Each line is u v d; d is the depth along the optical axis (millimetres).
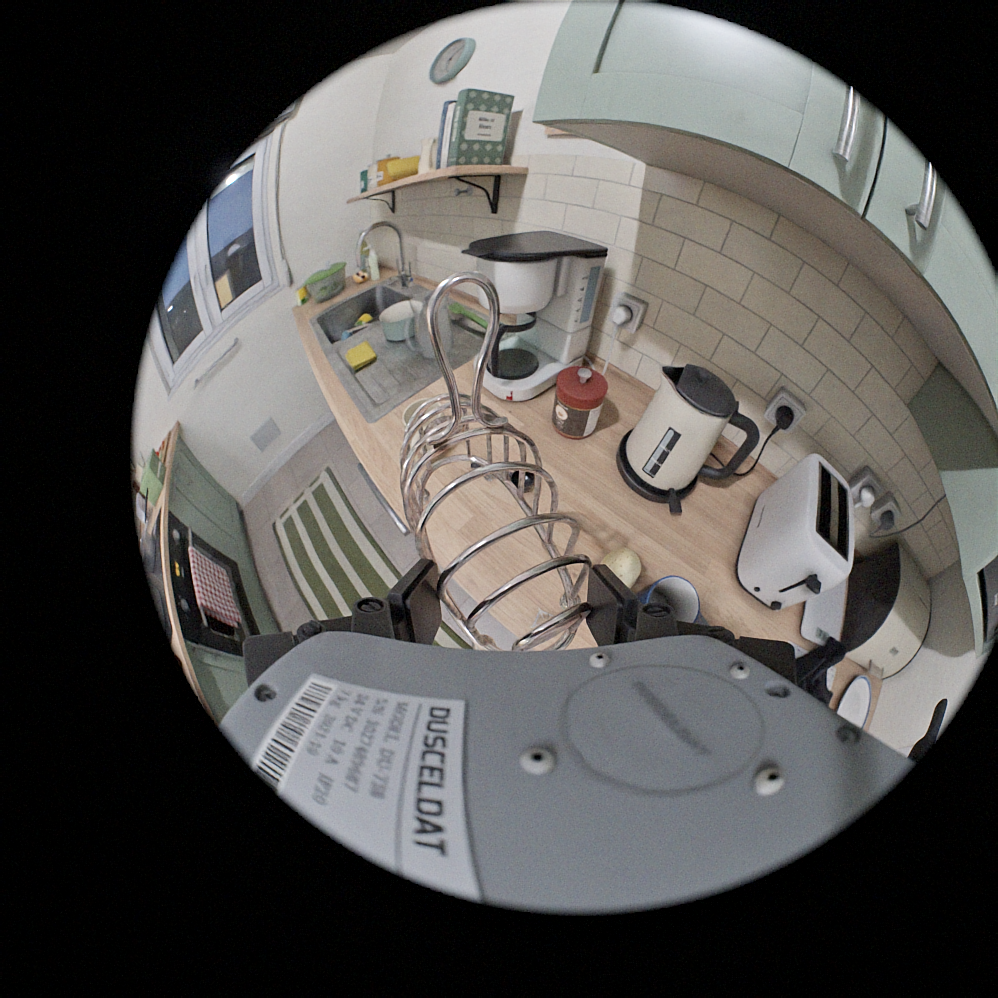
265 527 909
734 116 75
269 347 774
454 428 104
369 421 502
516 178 476
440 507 438
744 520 535
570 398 490
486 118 275
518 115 322
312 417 1306
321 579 919
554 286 496
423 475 194
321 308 787
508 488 205
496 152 384
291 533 974
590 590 115
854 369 344
